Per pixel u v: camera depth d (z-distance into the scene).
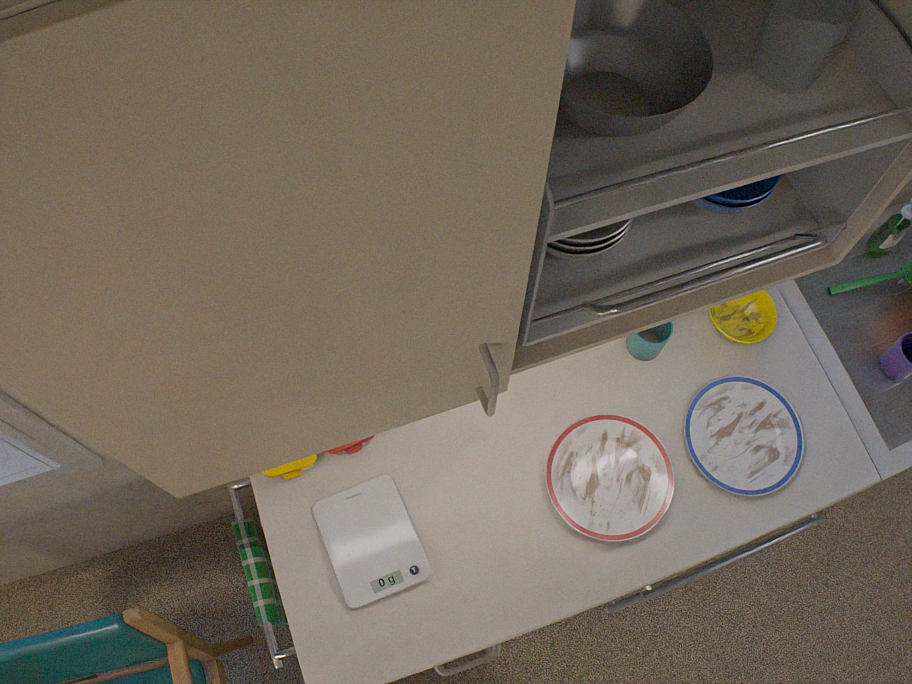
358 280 0.589
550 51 0.427
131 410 0.652
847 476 1.428
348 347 0.690
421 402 0.890
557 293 0.960
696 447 1.447
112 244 0.446
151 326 0.543
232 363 0.640
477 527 1.402
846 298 1.630
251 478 1.446
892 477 2.321
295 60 0.370
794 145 0.752
